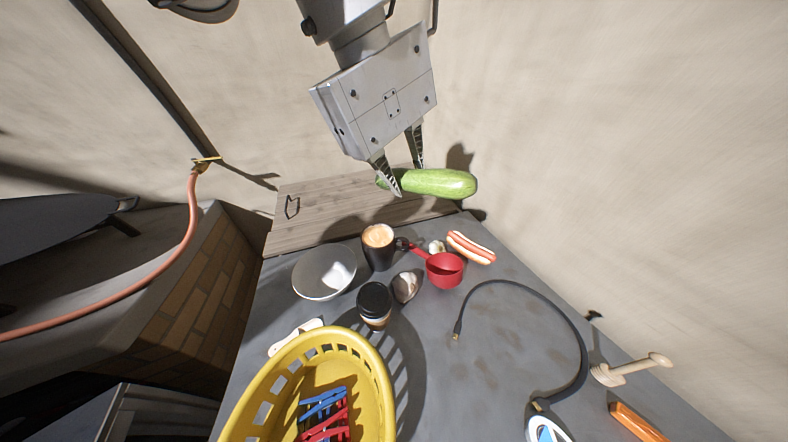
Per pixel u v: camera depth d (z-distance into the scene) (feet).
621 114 1.051
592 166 1.171
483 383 1.107
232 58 2.102
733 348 0.995
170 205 2.797
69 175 2.415
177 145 2.417
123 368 1.891
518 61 1.440
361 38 0.625
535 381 1.116
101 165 2.405
